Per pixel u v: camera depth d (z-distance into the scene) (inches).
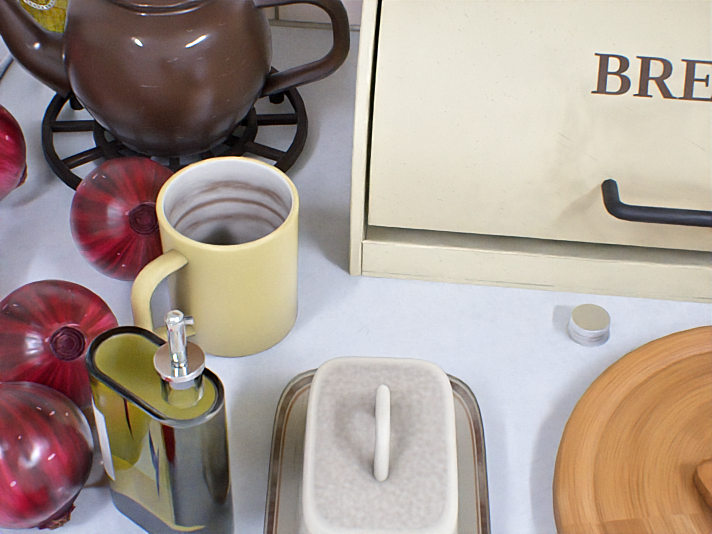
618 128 29.43
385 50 29.49
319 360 30.28
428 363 27.33
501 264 31.62
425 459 25.42
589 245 33.09
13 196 34.30
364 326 31.11
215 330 29.45
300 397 28.94
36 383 26.48
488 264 31.66
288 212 29.64
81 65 32.26
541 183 30.17
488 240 33.15
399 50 29.47
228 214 30.88
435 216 31.15
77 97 33.42
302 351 30.48
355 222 31.10
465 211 30.93
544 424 29.02
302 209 34.17
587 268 31.44
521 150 29.79
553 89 29.34
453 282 32.21
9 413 25.16
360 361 27.31
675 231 30.76
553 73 29.30
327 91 38.01
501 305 31.73
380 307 31.59
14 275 32.13
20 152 32.92
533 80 29.33
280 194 29.74
